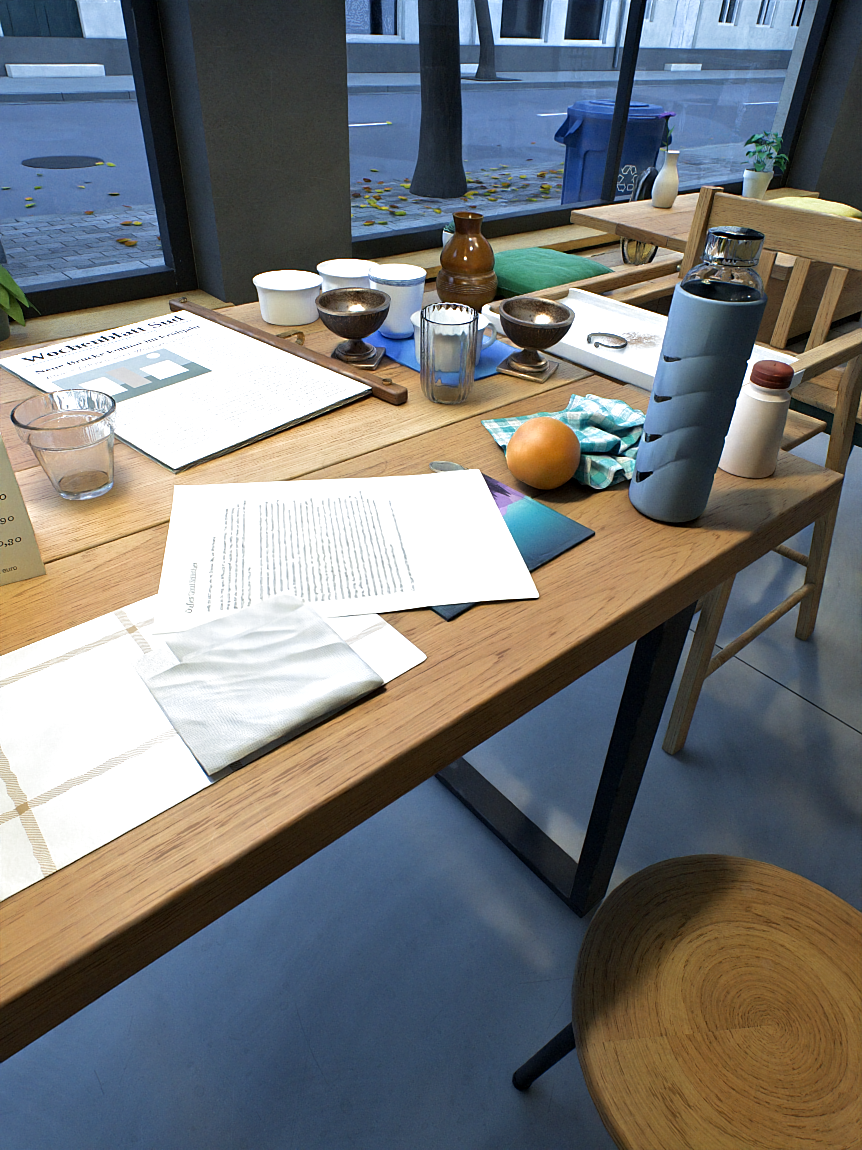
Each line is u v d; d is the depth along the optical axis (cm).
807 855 128.1
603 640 58.9
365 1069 99.7
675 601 64.8
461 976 109.8
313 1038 102.5
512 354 98.5
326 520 68.2
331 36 180.2
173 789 44.3
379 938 113.9
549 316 97.6
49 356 94.9
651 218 184.3
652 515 69.8
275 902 117.8
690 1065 60.2
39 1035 37.3
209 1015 104.3
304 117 185.2
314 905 117.7
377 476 75.3
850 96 341.7
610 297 138.1
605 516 70.7
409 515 68.9
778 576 193.0
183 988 107.1
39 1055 99.6
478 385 94.6
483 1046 102.5
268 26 170.1
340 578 61.3
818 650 170.6
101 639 54.5
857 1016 63.6
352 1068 99.8
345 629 56.4
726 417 64.0
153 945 39.9
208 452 76.2
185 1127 93.9
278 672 51.8
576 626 57.8
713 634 132.9
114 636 54.9
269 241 194.6
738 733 149.6
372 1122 95.0
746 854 127.8
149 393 86.9
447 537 66.3
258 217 189.7
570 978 110.2
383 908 117.7
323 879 121.3
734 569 70.6
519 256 223.0
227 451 77.6
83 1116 94.4
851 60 330.9
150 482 72.6
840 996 64.9
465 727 50.9
